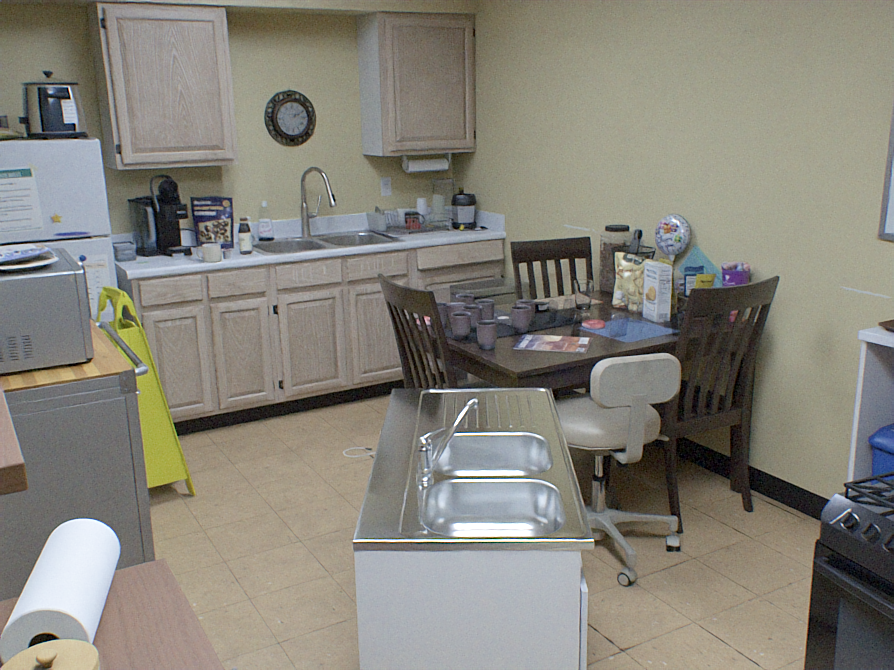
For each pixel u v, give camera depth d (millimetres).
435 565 1963
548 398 2855
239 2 4564
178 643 1349
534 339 3505
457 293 5023
